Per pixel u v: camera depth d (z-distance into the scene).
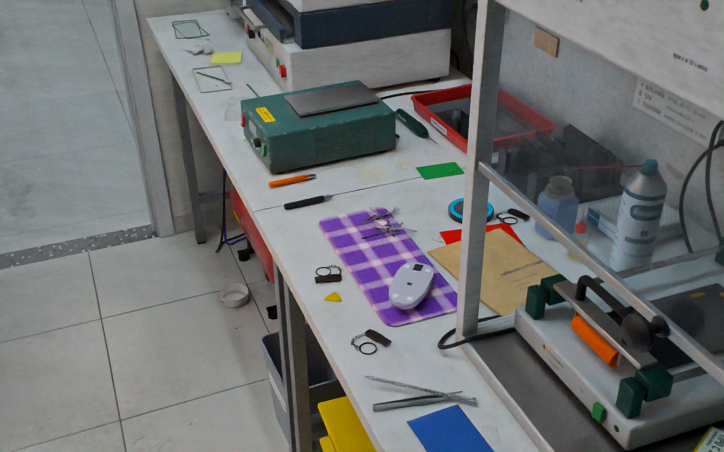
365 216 1.434
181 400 2.176
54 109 3.810
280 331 1.680
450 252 1.333
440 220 1.426
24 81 4.101
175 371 2.272
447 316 1.197
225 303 2.502
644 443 0.940
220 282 2.624
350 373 1.097
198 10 2.507
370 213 1.443
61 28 4.786
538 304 1.064
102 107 3.826
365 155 1.645
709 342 1.027
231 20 2.389
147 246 2.813
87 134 3.581
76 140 3.532
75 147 3.474
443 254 1.328
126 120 3.702
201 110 1.847
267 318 2.462
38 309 2.527
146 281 2.638
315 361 2.098
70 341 2.393
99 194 3.129
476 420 1.022
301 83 1.829
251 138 1.648
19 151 3.447
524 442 0.991
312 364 2.098
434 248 1.351
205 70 2.056
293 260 1.328
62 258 2.761
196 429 2.088
